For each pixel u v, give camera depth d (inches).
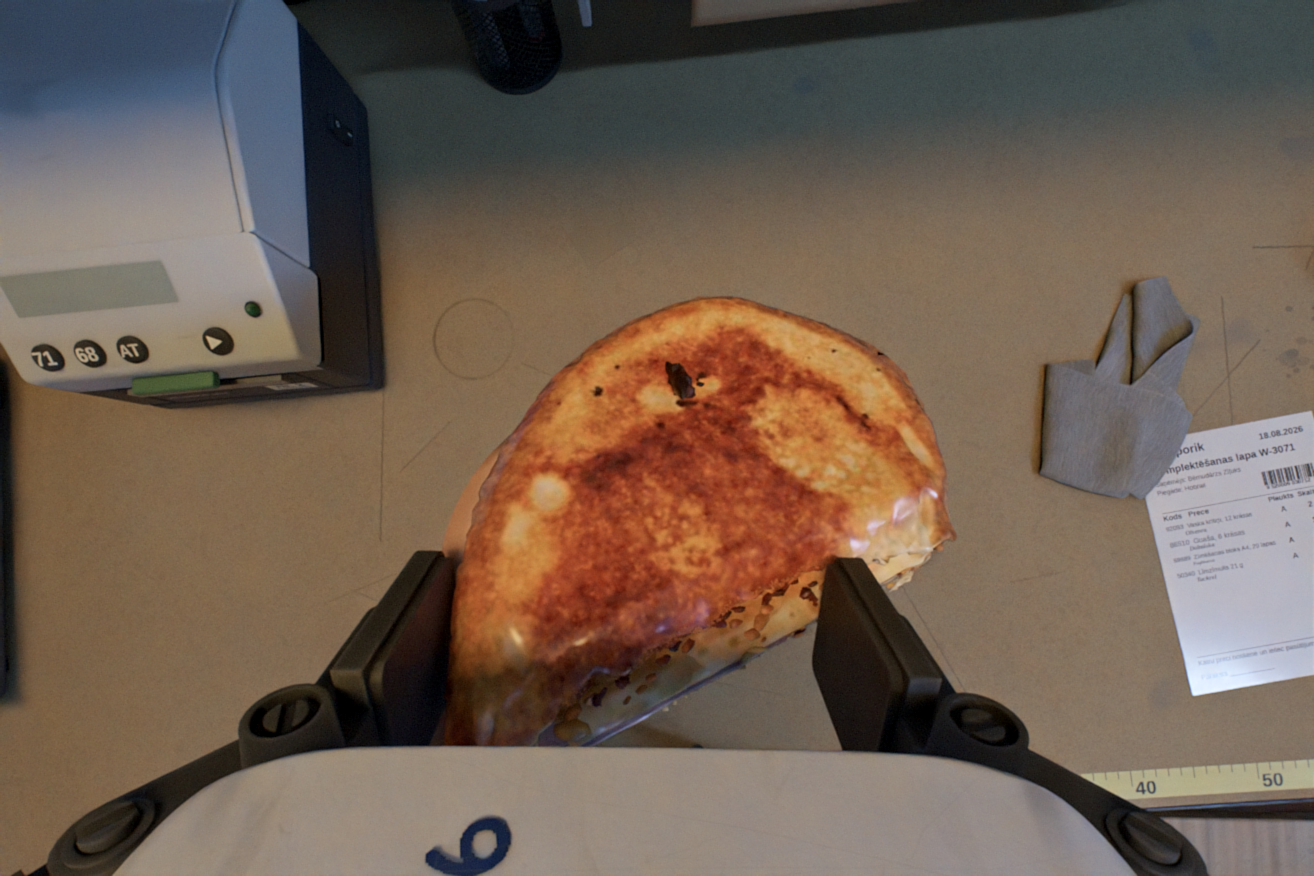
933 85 20.45
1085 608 19.32
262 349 15.73
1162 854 2.90
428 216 21.02
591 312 20.57
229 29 14.42
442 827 2.20
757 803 2.32
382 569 20.42
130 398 18.69
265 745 3.22
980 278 20.03
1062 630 19.31
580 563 5.12
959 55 20.46
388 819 2.23
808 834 2.20
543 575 5.05
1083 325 19.79
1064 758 19.10
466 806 2.28
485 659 4.65
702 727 19.66
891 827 2.25
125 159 14.22
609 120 20.90
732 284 20.40
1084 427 19.37
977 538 19.59
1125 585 19.30
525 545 5.14
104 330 15.49
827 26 20.73
